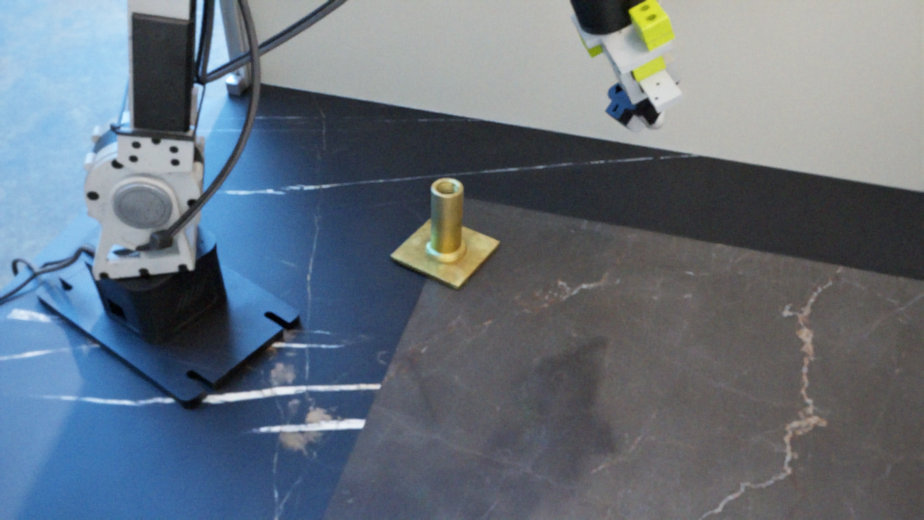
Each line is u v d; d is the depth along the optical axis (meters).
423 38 0.930
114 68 2.507
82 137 2.209
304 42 0.973
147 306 0.639
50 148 2.162
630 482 0.596
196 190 0.602
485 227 0.819
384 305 0.730
